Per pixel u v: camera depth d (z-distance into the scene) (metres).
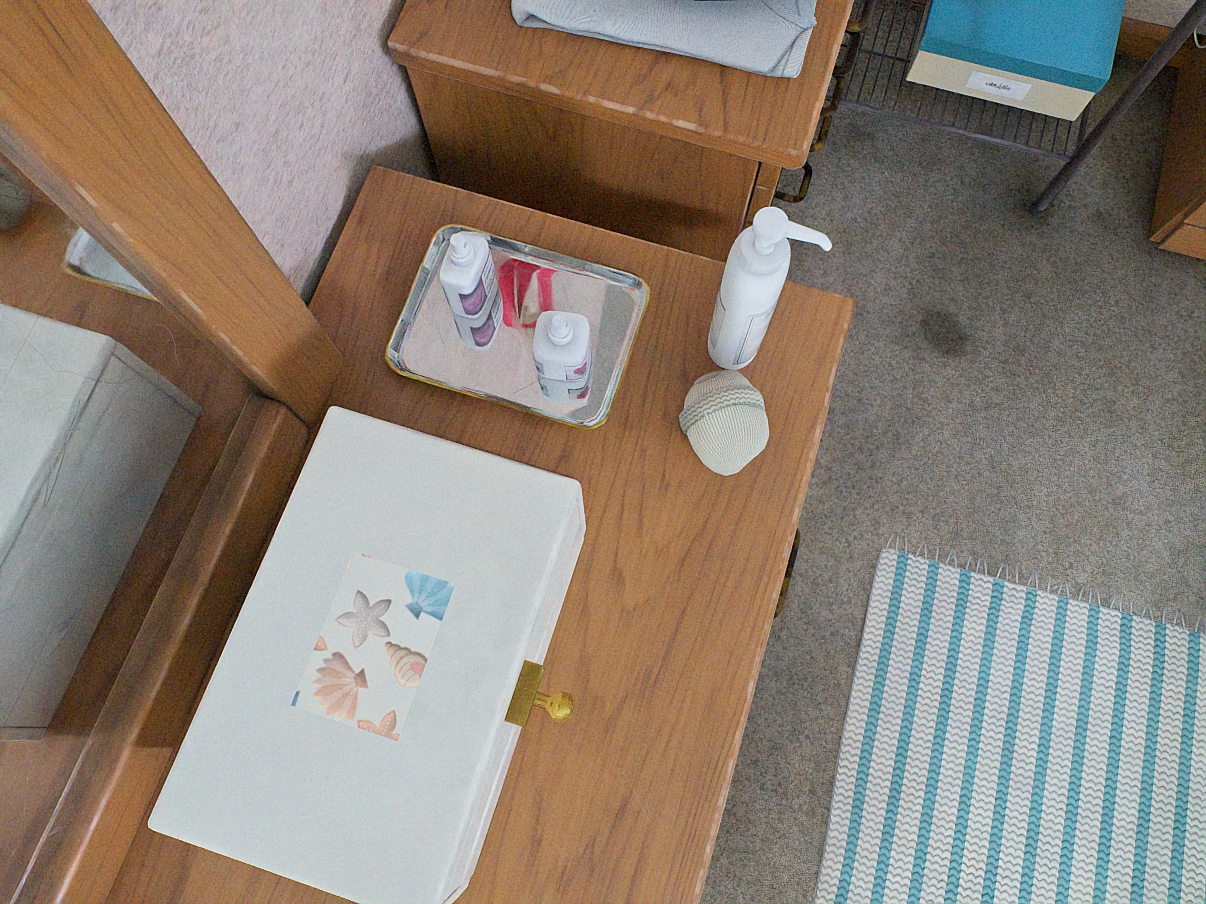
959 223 1.727
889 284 1.691
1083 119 1.606
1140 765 1.440
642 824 0.676
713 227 0.940
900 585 1.524
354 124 0.816
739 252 0.648
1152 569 1.533
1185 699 1.469
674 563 0.733
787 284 0.805
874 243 1.716
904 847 1.406
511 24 0.805
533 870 0.667
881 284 1.691
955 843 1.408
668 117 0.777
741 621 0.719
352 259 0.815
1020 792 1.429
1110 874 1.394
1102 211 1.733
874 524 1.558
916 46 1.615
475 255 0.737
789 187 1.752
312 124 0.746
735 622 0.719
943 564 1.536
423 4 0.812
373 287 0.806
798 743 1.454
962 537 1.550
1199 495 1.570
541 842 0.673
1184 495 1.570
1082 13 1.535
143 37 0.533
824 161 1.769
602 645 0.714
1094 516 1.560
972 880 1.392
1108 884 1.390
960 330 1.663
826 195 1.747
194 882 0.666
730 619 0.720
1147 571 1.532
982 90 1.599
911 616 1.509
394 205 0.831
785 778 1.439
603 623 0.719
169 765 0.690
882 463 1.590
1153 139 1.778
